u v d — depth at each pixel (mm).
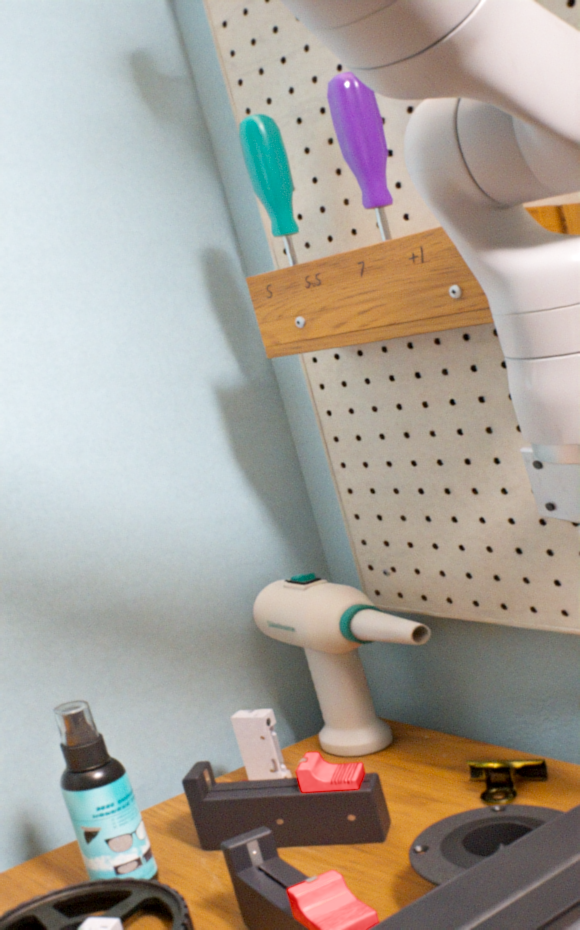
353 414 812
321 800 674
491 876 284
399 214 716
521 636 782
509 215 518
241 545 883
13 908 626
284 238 745
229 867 591
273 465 904
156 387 843
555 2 585
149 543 834
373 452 808
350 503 846
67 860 723
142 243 840
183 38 868
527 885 276
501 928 259
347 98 650
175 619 845
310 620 789
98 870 652
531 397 513
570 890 270
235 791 697
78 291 807
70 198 806
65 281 802
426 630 737
